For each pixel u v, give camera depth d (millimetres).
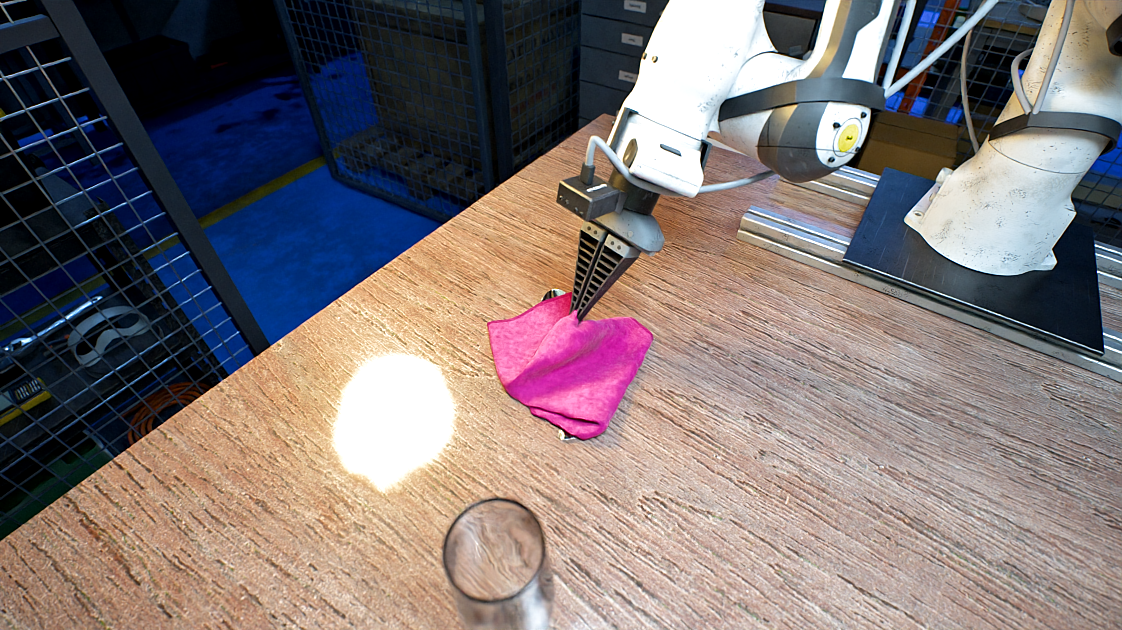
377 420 563
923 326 659
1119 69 523
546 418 558
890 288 692
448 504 496
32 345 1159
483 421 562
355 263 2094
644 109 471
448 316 674
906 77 437
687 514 488
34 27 744
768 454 532
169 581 444
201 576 448
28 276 895
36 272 903
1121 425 551
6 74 2588
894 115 1812
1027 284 646
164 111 3141
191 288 1993
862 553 461
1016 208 610
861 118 435
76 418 1053
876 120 1792
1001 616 422
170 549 464
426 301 694
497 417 565
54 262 920
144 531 475
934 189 787
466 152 2268
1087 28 527
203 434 549
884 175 832
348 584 445
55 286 2005
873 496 499
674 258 756
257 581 446
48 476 1298
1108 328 600
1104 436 542
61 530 474
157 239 2217
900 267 670
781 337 646
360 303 691
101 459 1219
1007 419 559
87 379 1105
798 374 605
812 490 504
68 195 1003
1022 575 445
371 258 2116
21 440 996
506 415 567
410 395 586
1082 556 455
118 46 2939
